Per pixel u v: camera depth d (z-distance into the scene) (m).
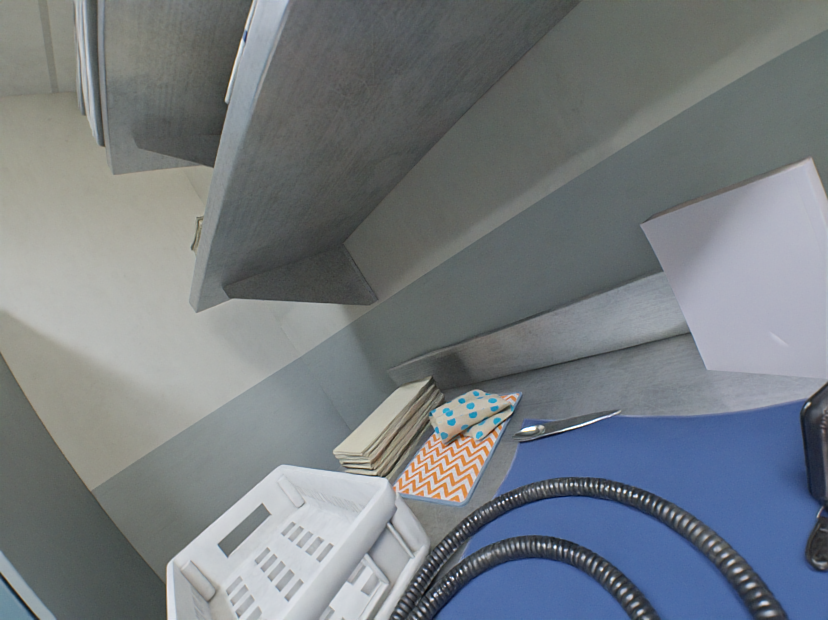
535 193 0.443
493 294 0.562
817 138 0.252
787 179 0.180
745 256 0.229
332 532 0.416
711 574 0.162
